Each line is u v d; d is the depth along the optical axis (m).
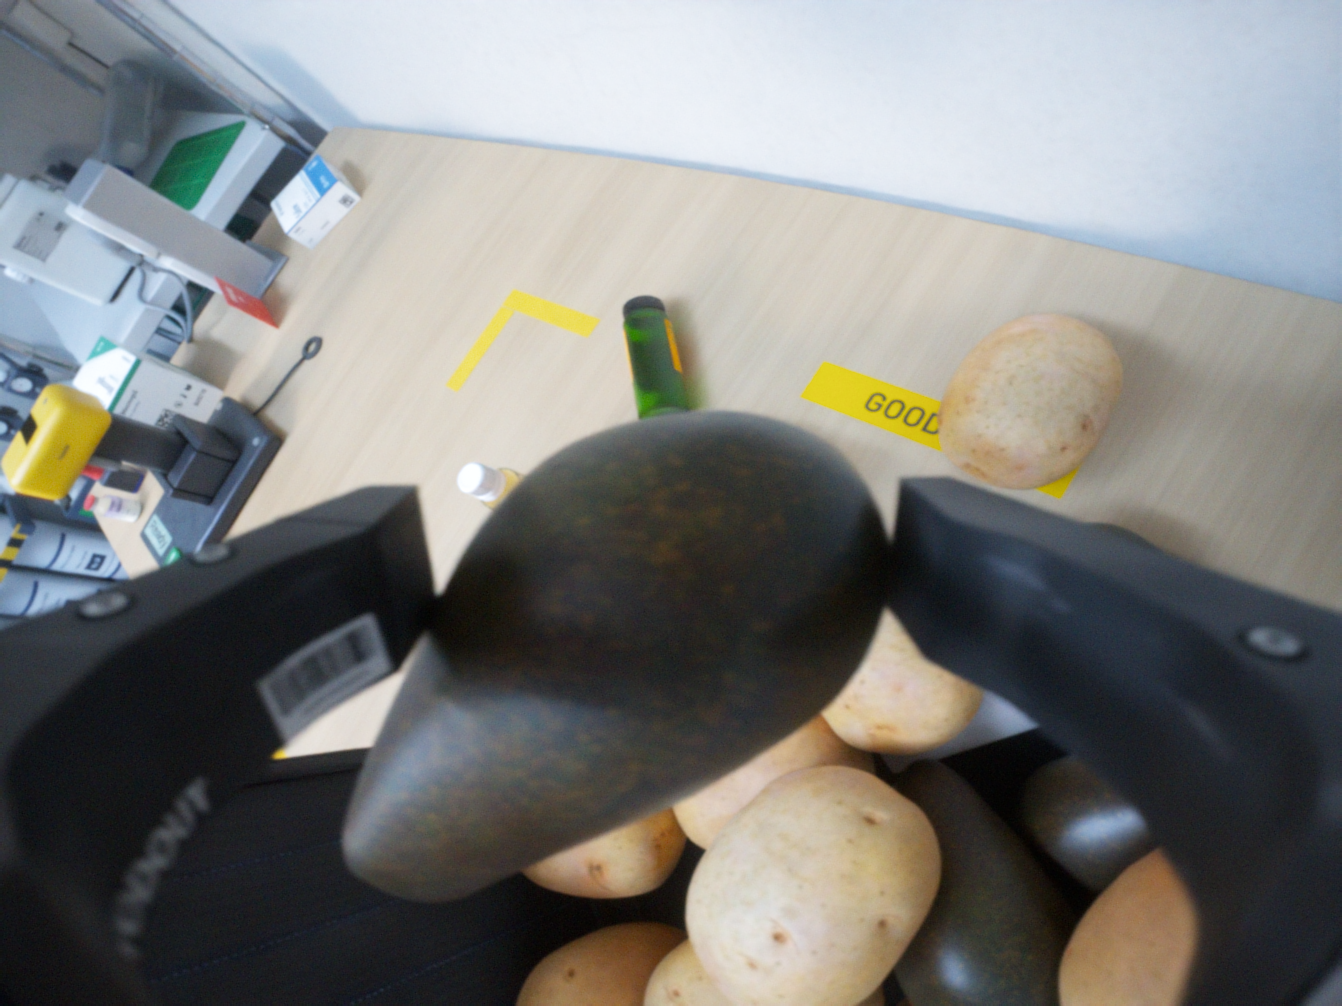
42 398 0.505
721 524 0.082
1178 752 0.056
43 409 0.495
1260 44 0.205
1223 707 0.051
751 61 0.354
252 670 0.068
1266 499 0.271
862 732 0.238
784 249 0.427
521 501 0.096
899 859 0.186
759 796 0.220
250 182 0.836
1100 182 0.307
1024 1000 0.180
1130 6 0.218
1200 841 0.051
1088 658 0.068
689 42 0.363
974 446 0.281
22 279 0.814
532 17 0.409
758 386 0.405
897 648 0.232
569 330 0.490
